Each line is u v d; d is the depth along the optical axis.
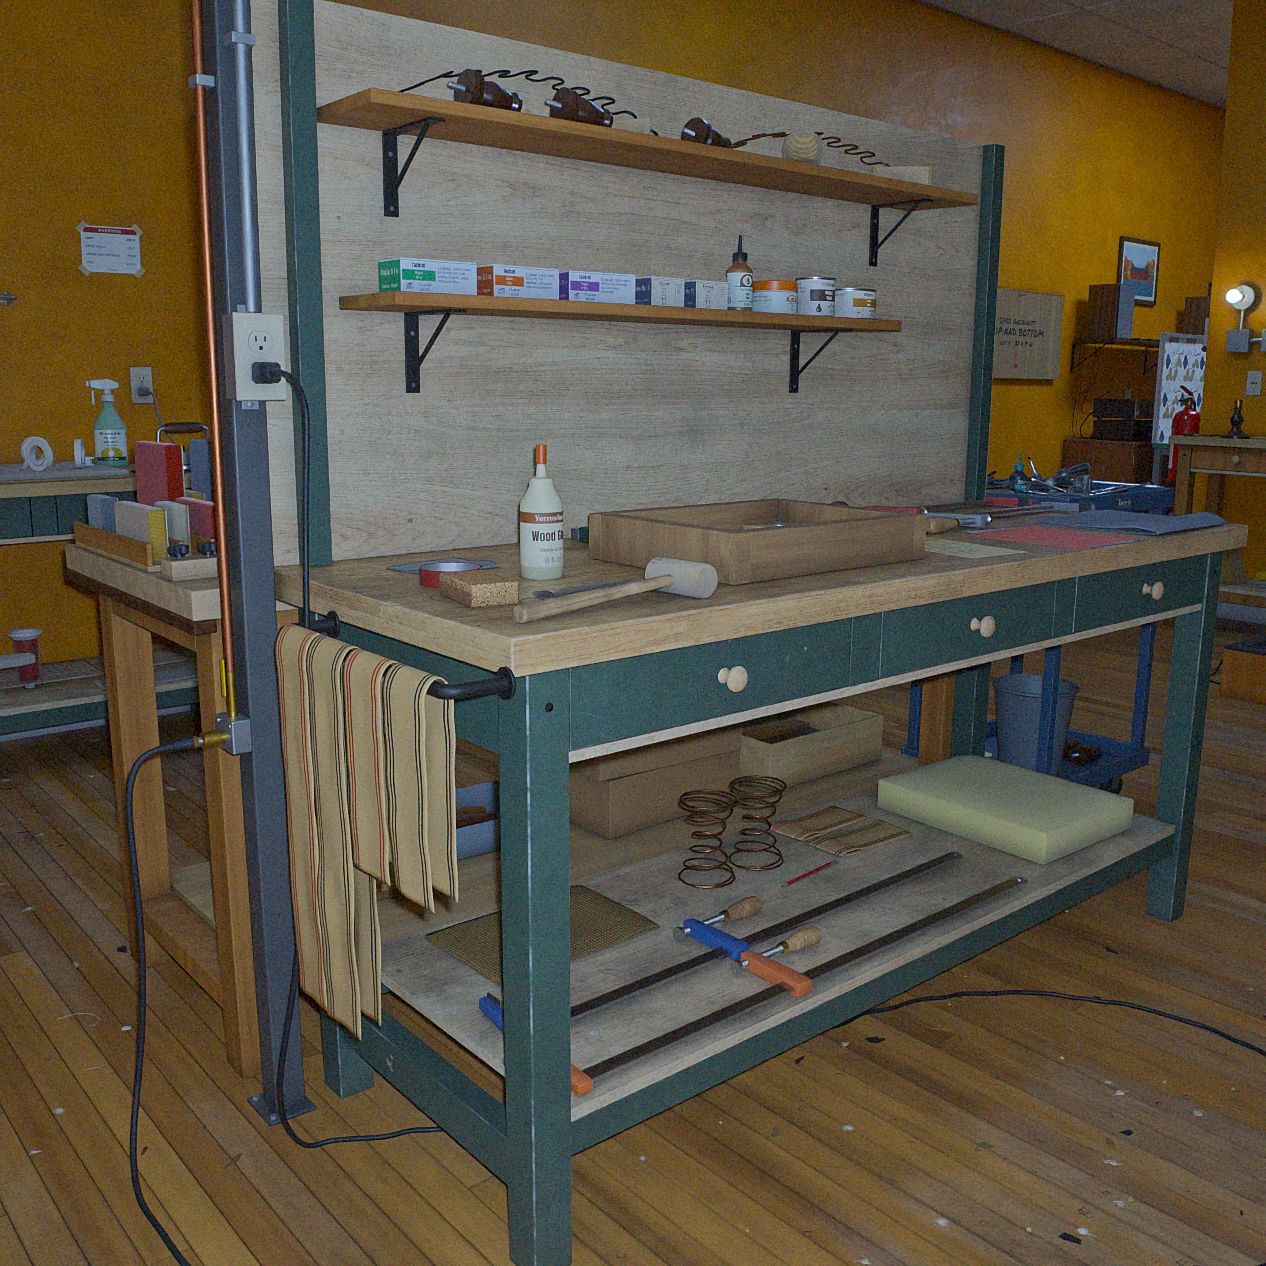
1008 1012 2.209
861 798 2.697
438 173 1.850
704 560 1.690
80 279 3.727
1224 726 4.081
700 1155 1.793
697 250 2.209
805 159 2.138
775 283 2.175
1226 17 6.102
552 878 1.435
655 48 5.000
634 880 2.245
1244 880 2.801
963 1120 1.881
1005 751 3.156
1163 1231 1.622
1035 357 7.076
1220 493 5.861
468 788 2.724
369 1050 1.837
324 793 1.493
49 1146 1.783
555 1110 1.499
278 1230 1.617
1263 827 3.141
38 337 3.677
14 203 3.570
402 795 1.344
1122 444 7.174
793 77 5.527
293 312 1.720
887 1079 1.994
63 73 3.595
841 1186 1.724
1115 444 7.208
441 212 1.864
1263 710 4.286
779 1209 1.674
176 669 3.723
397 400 1.869
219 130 1.580
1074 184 7.119
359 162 1.765
